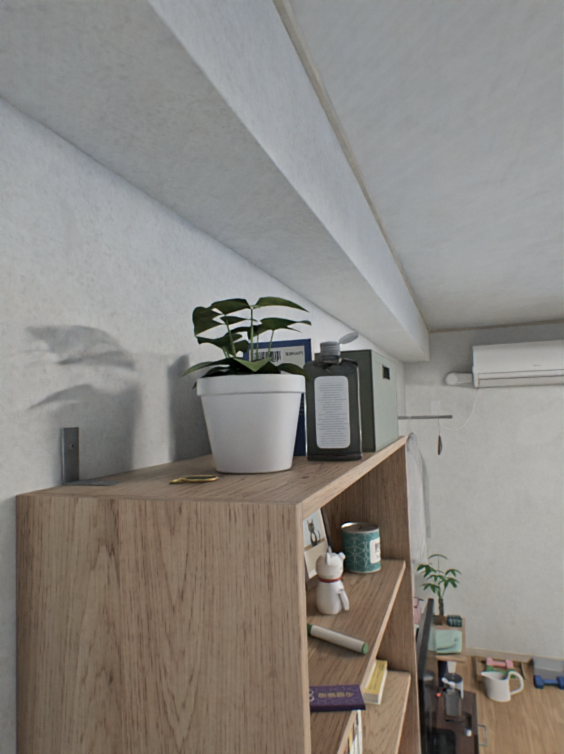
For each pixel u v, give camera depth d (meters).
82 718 0.435
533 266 2.065
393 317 1.783
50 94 0.476
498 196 1.341
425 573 3.560
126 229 0.656
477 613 3.626
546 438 3.526
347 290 1.337
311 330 1.466
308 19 0.705
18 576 0.466
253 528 0.389
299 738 0.370
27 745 0.454
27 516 0.466
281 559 0.380
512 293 2.580
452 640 2.766
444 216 1.473
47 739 0.446
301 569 0.382
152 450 0.685
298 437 0.749
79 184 0.577
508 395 3.621
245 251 0.974
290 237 0.902
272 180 0.673
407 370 3.870
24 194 0.501
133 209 0.673
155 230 0.720
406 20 0.713
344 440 0.657
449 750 2.004
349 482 0.557
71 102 0.490
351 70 0.815
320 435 0.661
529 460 3.556
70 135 0.548
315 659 0.682
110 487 0.498
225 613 0.394
